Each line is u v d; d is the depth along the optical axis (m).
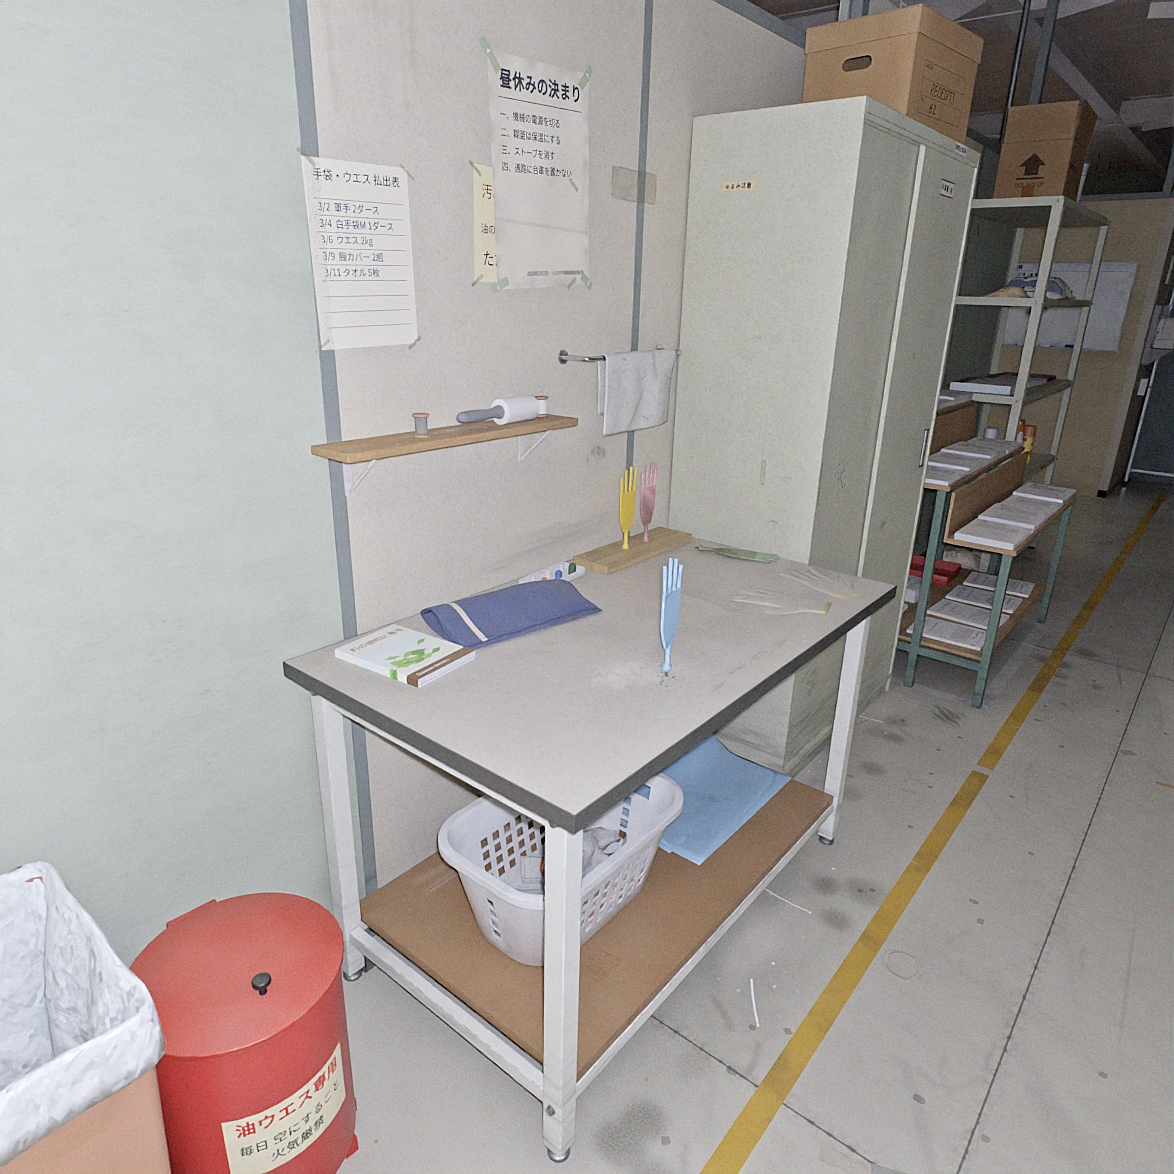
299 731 1.539
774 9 4.970
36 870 1.127
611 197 1.865
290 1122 1.195
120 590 1.223
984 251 4.148
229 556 1.346
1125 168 10.493
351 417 1.465
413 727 1.261
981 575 3.720
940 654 2.960
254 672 1.434
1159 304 5.872
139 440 1.193
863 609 1.785
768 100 2.275
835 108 1.805
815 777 2.478
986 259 4.206
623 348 2.031
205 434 1.267
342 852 1.596
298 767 1.557
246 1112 1.148
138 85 1.086
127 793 1.306
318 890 1.670
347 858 1.610
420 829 1.867
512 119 1.585
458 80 1.472
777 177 1.925
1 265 1.017
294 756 1.544
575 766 1.169
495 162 1.578
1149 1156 1.403
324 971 1.221
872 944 1.845
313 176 1.302
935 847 2.176
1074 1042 1.615
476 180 1.554
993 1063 1.566
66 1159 0.886
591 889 1.524
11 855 1.191
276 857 1.567
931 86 2.095
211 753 1.406
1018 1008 1.689
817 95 2.192
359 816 1.709
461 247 1.566
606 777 1.145
